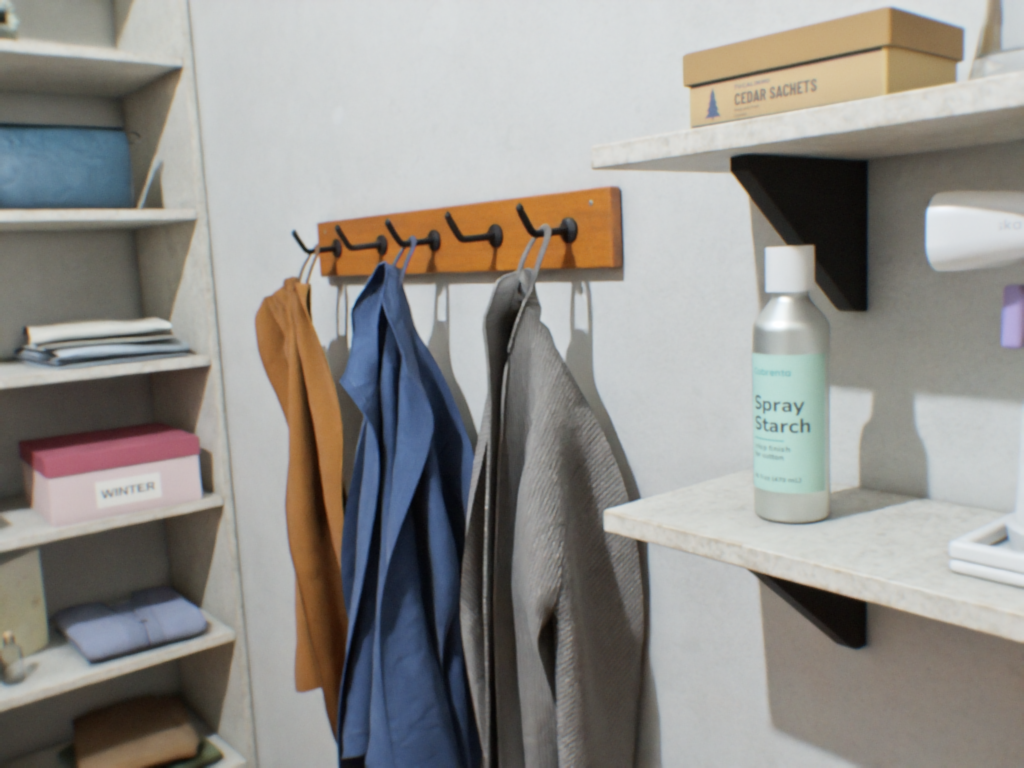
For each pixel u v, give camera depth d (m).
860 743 0.896
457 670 1.290
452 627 1.285
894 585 0.618
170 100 1.962
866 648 0.878
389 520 1.224
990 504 0.772
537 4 1.111
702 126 0.724
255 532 1.951
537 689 1.053
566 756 1.019
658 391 1.039
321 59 1.509
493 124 1.200
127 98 2.158
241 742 2.105
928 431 0.806
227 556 2.031
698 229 0.969
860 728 0.894
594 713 1.047
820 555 0.677
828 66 0.643
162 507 1.935
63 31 2.101
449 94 1.263
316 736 1.843
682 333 1.002
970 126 0.607
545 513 1.001
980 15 0.732
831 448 0.880
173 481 1.945
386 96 1.379
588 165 1.079
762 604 0.965
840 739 0.912
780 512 0.754
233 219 1.844
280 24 1.600
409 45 1.319
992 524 0.657
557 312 1.150
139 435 2.011
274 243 1.719
